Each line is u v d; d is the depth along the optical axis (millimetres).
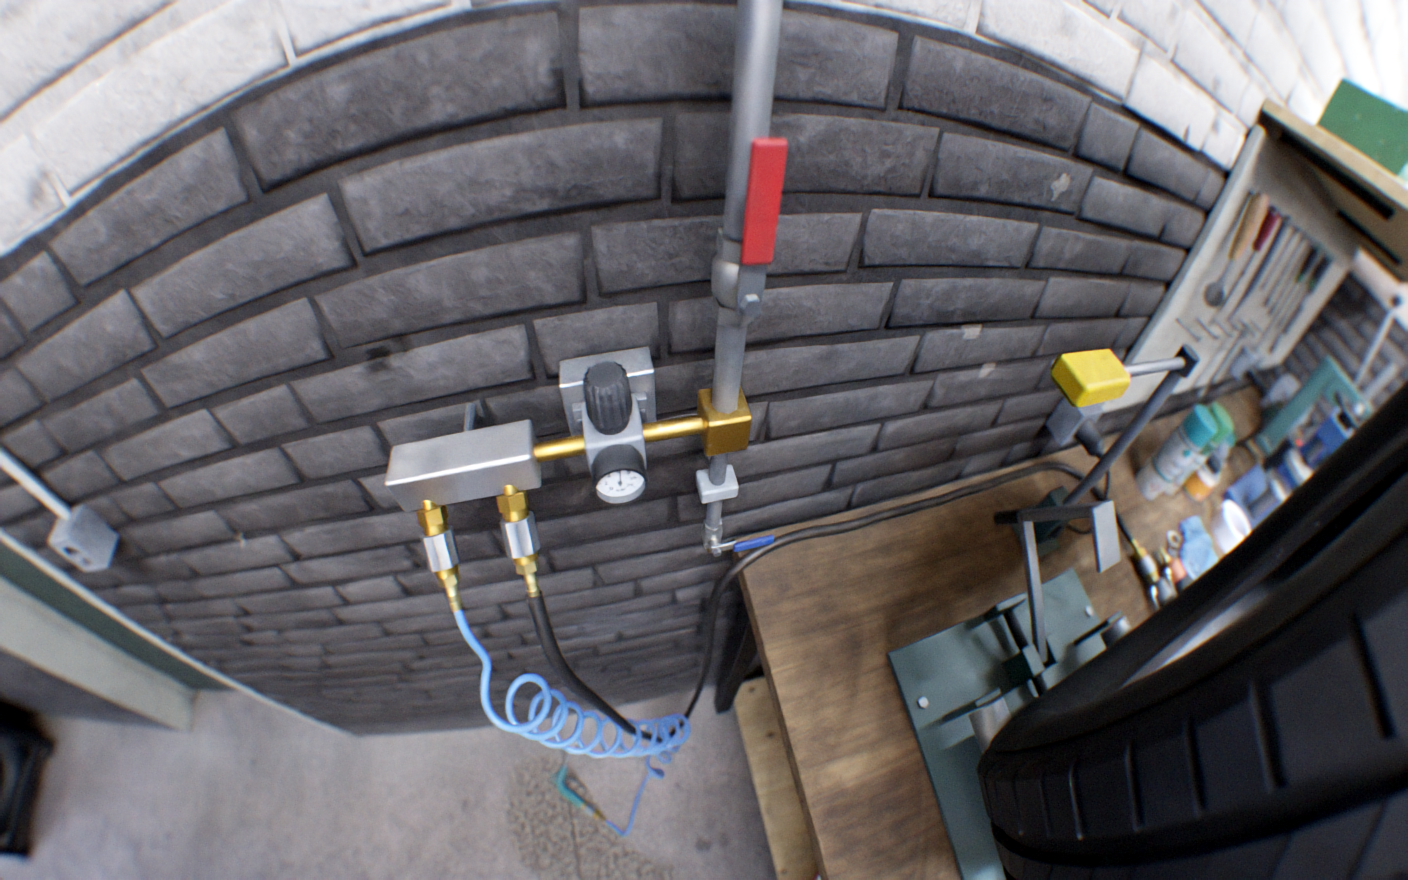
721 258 258
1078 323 495
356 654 682
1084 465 728
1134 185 346
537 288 311
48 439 195
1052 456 736
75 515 248
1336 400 394
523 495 337
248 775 962
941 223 346
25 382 154
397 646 678
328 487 387
